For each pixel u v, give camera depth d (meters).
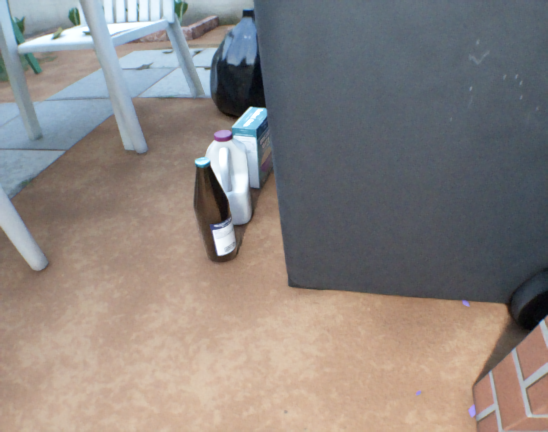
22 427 0.528
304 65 0.397
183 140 1.344
